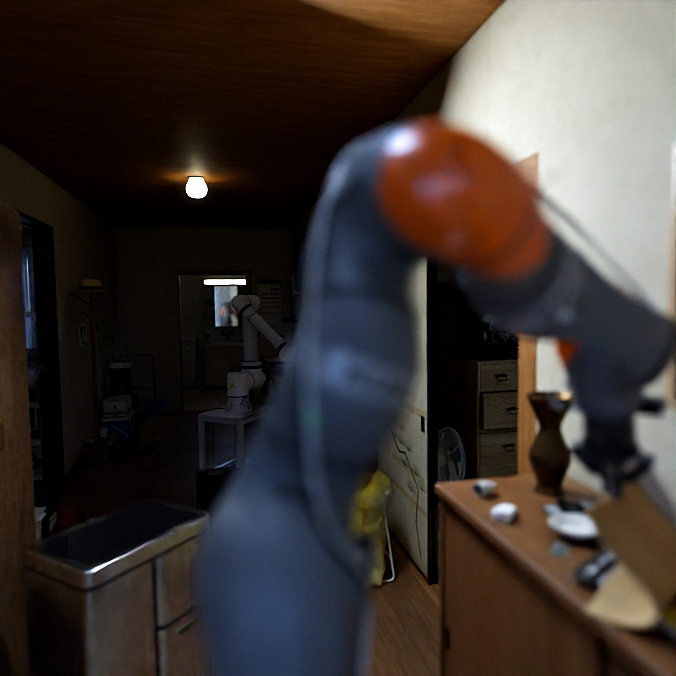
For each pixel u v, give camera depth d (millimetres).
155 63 2231
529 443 1730
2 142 3272
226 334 9388
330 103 2703
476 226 474
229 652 450
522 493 1395
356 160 546
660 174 1190
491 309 622
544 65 1596
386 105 2741
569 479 1499
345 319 503
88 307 5329
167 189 4661
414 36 2033
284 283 7293
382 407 501
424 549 2777
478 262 518
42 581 1682
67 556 1678
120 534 1834
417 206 474
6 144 3313
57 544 1763
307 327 477
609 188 1346
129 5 1797
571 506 1270
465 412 3917
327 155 3655
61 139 3228
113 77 2362
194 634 1945
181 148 3446
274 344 3870
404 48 2128
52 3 1779
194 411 7243
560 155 1534
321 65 2270
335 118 2924
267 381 7319
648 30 1212
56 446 4293
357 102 2695
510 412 3733
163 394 7017
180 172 4070
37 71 2292
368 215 526
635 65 1252
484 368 3724
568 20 1483
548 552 1067
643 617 814
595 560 990
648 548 859
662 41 1175
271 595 449
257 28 1958
